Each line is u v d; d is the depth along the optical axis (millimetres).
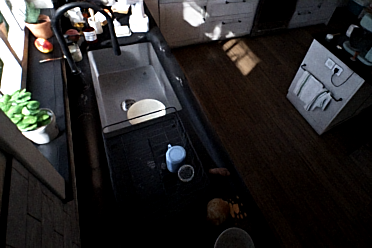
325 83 2211
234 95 2630
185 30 2831
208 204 881
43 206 567
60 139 832
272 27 3630
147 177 940
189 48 3103
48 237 551
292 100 2692
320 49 2166
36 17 1111
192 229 842
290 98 2715
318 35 2168
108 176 917
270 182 1962
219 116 2371
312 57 2275
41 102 925
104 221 809
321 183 2046
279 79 2998
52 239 569
